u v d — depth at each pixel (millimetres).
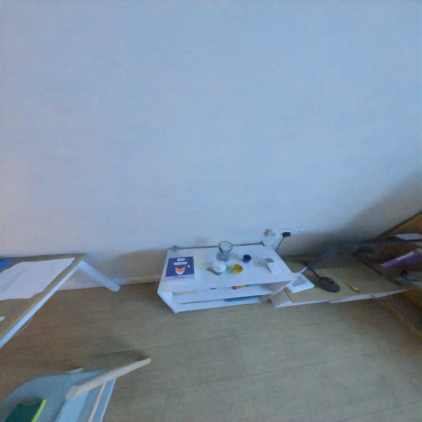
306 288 814
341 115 409
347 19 280
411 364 769
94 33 260
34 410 416
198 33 273
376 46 312
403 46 317
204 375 711
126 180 488
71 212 566
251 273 681
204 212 651
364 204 739
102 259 865
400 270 997
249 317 966
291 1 258
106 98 327
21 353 769
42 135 367
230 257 780
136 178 486
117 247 786
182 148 429
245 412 614
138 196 544
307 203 683
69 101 324
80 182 475
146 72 304
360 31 294
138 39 271
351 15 277
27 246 694
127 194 531
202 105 357
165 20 258
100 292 1104
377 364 765
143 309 996
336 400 650
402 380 713
